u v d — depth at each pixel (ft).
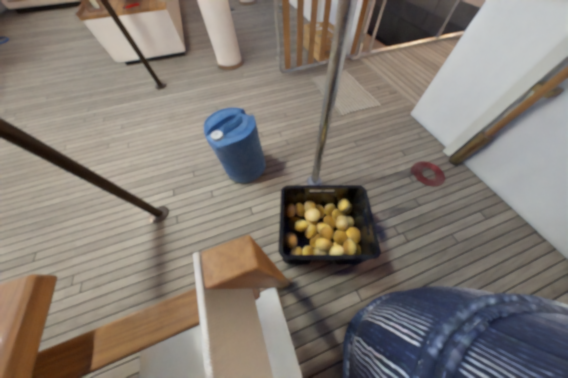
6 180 3.972
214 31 5.346
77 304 2.772
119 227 3.390
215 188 3.798
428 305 1.231
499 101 3.078
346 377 1.708
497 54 3.038
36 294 0.754
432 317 1.119
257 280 0.608
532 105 2.852
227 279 0.401
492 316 0.926
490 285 2.830
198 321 0.893
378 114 4.934
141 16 5.560
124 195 2.717
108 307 2.747
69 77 6.102
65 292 2.856
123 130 4.740
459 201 3.573
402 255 3.073
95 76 6.113
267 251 3.135
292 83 5.749
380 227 3.326
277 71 6.127
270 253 3.117
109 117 5.015
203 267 0.414
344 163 4.091
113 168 4.103
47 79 6.056
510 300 1.025
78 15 5.137
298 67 5.798
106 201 3.674
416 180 3.836
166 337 0.866
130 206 3.610
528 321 0.866
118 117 5.010
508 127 3.186
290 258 2.331
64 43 7.446
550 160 2.852
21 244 3.251
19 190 3.835
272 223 3.392
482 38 3.148
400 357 1.061
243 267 0.411
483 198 3.600
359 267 2.986
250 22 8.323
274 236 3.266
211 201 3.644
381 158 4.151
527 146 3.040
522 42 2.753
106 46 5.822
